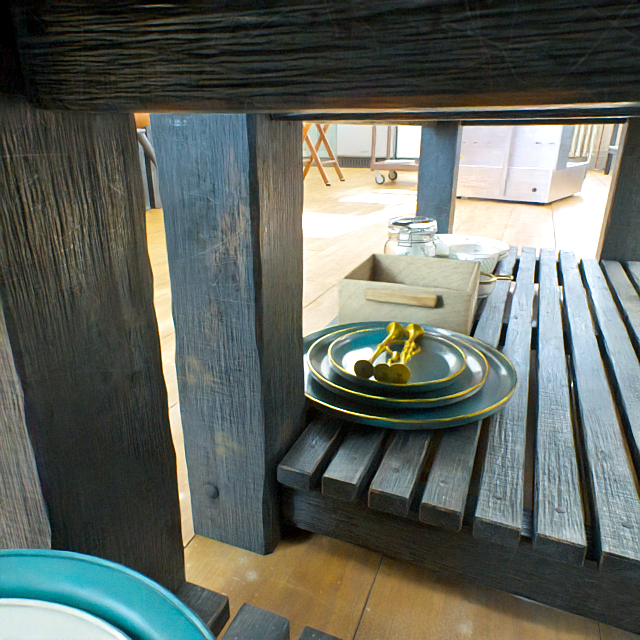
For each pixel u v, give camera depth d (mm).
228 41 160
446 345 639
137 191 261
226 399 444
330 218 2357
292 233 439
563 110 305
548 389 594
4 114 193
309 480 450
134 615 199
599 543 382
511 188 2791
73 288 232
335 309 1161
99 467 262
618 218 1153
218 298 412
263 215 385
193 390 455
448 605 442
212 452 471
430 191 1284
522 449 483
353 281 747
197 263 409
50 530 241
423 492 455
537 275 1277
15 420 224
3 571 217
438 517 412
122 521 284
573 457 472
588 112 301
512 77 135
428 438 500
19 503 243
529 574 414
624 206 1142
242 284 400
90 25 176
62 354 231
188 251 409
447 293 704
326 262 1574
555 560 402
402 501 420
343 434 526
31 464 230
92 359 248
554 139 2645
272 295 418
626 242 1163
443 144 1238
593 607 403
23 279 209
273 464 466
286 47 154
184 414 468
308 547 501
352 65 149
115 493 276
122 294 261
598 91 129
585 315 830
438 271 882
